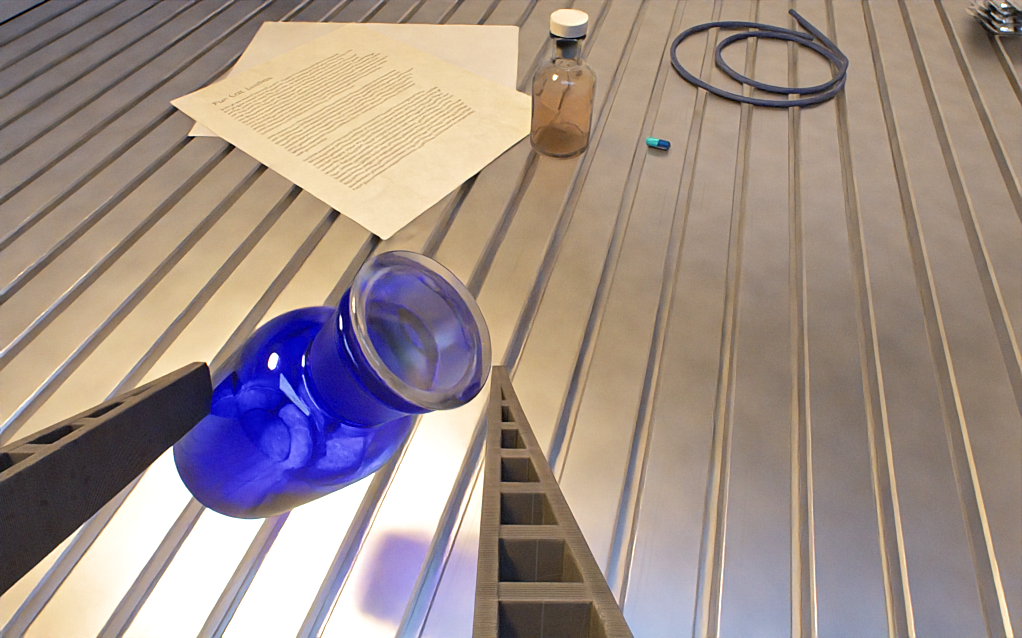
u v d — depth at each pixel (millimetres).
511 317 348
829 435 299
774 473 285
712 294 361
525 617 70
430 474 284
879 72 556
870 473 286
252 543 263
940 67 549
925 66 552
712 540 276
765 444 295
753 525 269
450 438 296
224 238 391
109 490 119
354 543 274
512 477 108
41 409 306
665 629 241
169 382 141
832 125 484
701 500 276
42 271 370
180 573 254
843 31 596
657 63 550
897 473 286
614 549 273
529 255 382
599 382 319
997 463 290
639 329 343
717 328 344
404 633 248
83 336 337
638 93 515
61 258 378
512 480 108
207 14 612
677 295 360
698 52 565
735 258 399
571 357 330
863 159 454
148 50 560
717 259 381
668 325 346
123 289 361
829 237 396
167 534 265
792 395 328
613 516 271
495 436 114
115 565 256
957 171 447
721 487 287
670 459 290
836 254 385
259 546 268
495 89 515
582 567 75
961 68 564
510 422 122
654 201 419
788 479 283
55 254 386
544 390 315
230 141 462
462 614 244
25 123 478
